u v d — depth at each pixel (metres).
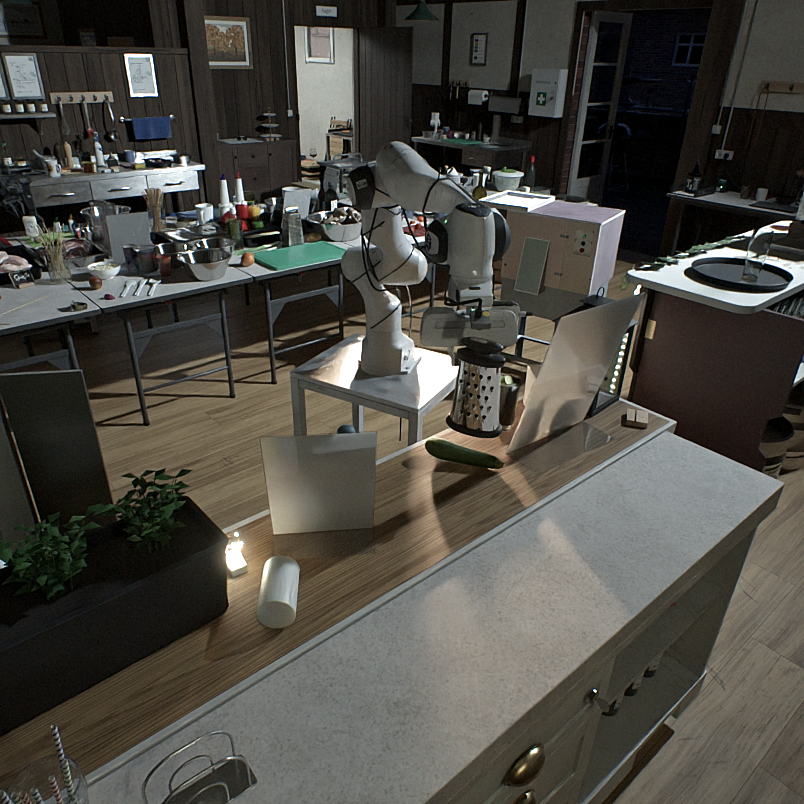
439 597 1.234
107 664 1.038
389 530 1.391
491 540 1.381
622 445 1.712
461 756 0.957
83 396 2.169
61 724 0.981
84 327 4.725
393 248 1.819
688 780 1.860
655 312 2.590
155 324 4.802
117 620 1.011
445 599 1.230
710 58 5.559
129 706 1.010
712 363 2.473
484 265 1.246
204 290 3.319
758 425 2.409
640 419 1.803
